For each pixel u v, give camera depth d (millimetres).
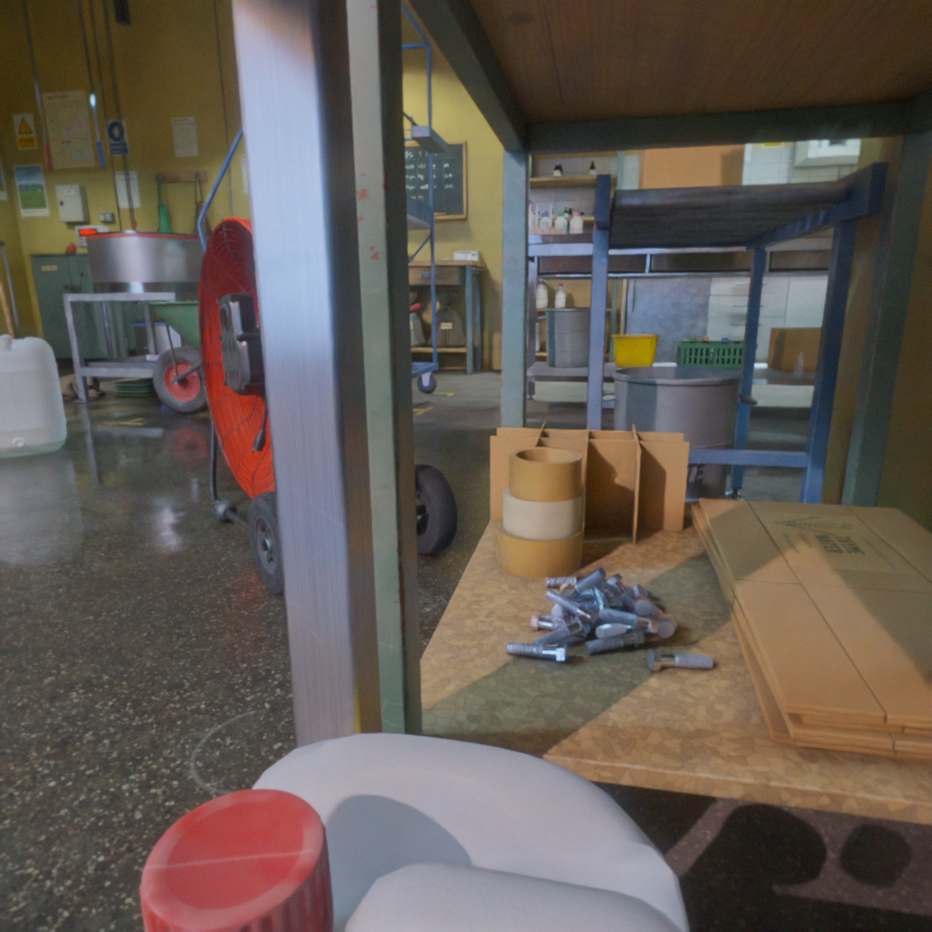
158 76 5392
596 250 1204
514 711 548
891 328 978
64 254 5547
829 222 1174
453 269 4872
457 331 5096
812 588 679
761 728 523
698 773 475
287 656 1085
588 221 4801
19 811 759
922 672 526
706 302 4452
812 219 1271
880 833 718
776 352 3231
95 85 5515
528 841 203
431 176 3748
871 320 999
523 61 744
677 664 602
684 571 824
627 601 692
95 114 4511
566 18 630
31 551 1552
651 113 959
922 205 932
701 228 1478
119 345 5670
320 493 329
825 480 1354
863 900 638
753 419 3136
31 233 5975
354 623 348
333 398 315
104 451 2583
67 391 3960
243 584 1361
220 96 5334
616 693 571
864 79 816
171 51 5321
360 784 217
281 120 287
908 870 671
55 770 825
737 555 767
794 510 926
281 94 284
